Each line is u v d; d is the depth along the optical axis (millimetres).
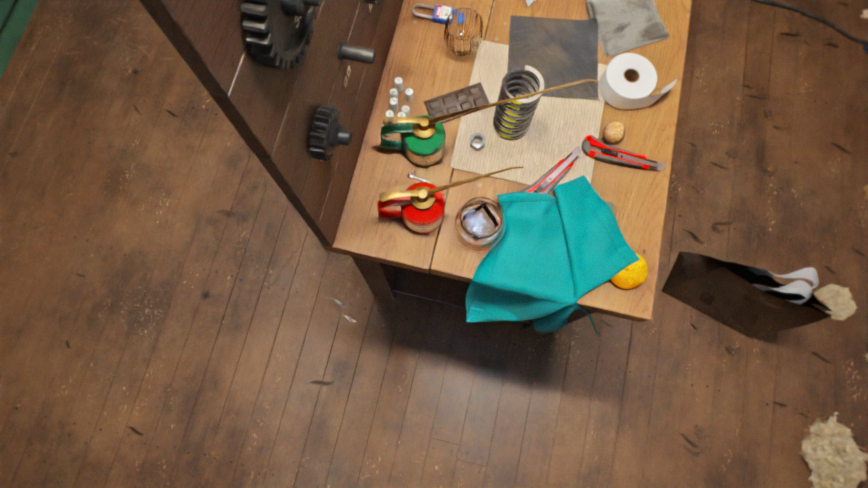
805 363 1886
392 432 1834
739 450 1814
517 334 1917
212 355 1903
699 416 1843
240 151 2101
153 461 1814
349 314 1938
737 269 1553
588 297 1065
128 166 2088
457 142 1147
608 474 1797
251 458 1816
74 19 2259
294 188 776
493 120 1147
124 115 2144
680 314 1932
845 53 2200
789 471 1797
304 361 1896
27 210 2044
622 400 1857
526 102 995
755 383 1869
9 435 1837
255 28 505
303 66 702
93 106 2155
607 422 1839
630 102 1137
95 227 2025
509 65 1192
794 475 1793
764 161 2081
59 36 2238
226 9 482
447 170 1135
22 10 2215
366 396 1865
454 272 1079
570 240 1064
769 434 1827
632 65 1139
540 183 1107
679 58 1200
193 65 476
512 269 1077
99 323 1933
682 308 1937
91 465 1812
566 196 1094
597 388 1868
